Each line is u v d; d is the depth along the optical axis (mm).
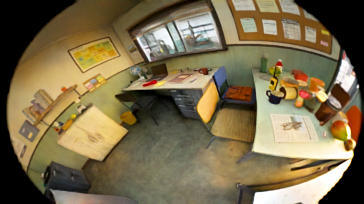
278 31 410
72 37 518
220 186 670
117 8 447
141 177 920
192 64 1357
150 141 1385
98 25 695
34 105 357
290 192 142
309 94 412
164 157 1117
